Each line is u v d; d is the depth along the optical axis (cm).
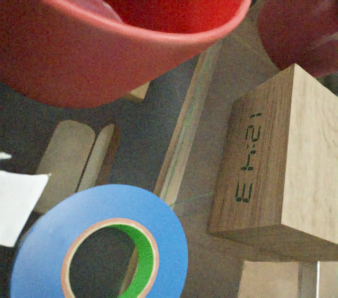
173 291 13.9
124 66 9.8
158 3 16.4
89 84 11.2
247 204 16.1
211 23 12.8
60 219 11.8
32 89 12.4
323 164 17.3
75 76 10.4
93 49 8.4
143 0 16.8
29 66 10.1
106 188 13.3
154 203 14.6
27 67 10.2
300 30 24.2
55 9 6.9
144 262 14.5
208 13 13.7
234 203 17.0
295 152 15.9
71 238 11.8
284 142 16.0
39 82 11.3
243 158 18.4
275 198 14.6
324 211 16.0
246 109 20.9
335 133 19.3
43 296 10.7
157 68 10.8
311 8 22.6
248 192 16.5
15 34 8.3
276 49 27.0
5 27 8.1
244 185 17.1
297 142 16.3
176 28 15.5
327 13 21.9
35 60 9.5
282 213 13.8
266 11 27.1
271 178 15.5
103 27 7.5
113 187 13.5
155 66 10.5
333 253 18.6
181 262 14.6
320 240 15.7
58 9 6.9
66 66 9.6
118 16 17.7
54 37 8.0
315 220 15.2
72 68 9.7
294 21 24.2
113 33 7.7
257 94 20.7
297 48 25.6
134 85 12.8
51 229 11.5
